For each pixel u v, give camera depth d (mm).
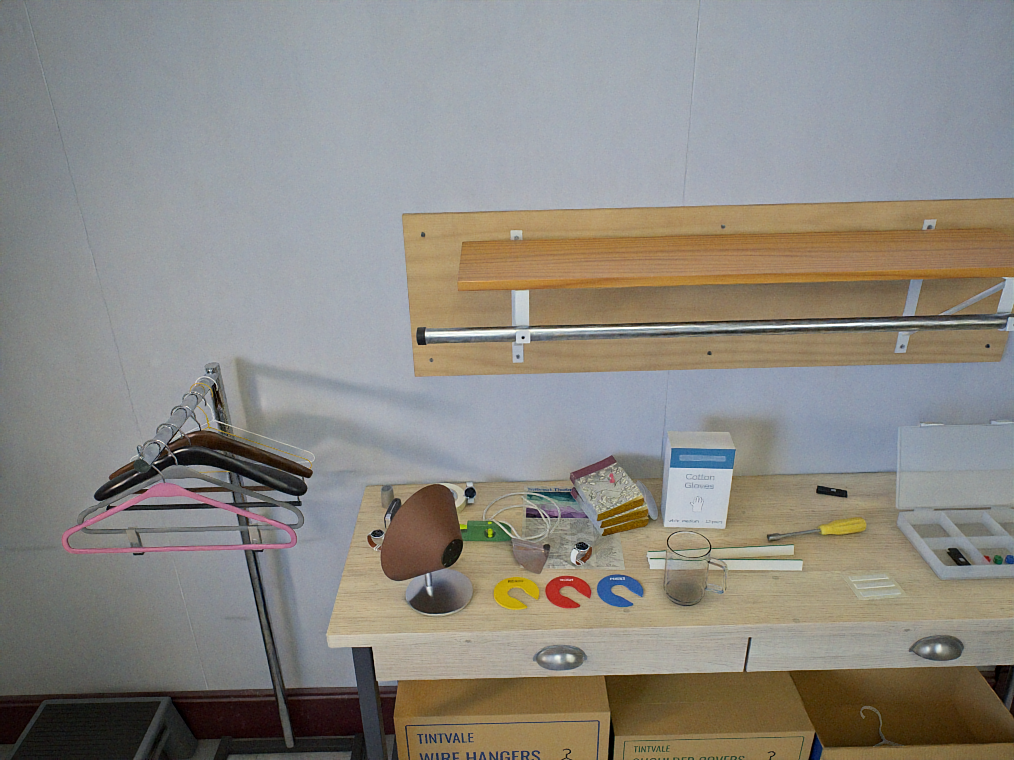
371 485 1797
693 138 1462
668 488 1580
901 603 1398
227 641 2019
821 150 1475
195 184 1491
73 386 1682
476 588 1463
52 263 1558
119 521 1844
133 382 1680
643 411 1725
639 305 1593
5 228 1526
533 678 1701
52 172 1478
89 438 1741
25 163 1470
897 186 1507
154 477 1422
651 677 1821
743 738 1683
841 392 1709
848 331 1286
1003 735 1766
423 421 1731
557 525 1637
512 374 1680
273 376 1677
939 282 1577
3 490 1801
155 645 2023
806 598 1416
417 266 1551
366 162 1476
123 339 1634
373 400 1706
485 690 1674
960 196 1517
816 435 1757
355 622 1387
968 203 1505
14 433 1733
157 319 1615
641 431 1748
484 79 1412
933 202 1503
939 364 1680
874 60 1404
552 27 1374
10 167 1473
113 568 1907
